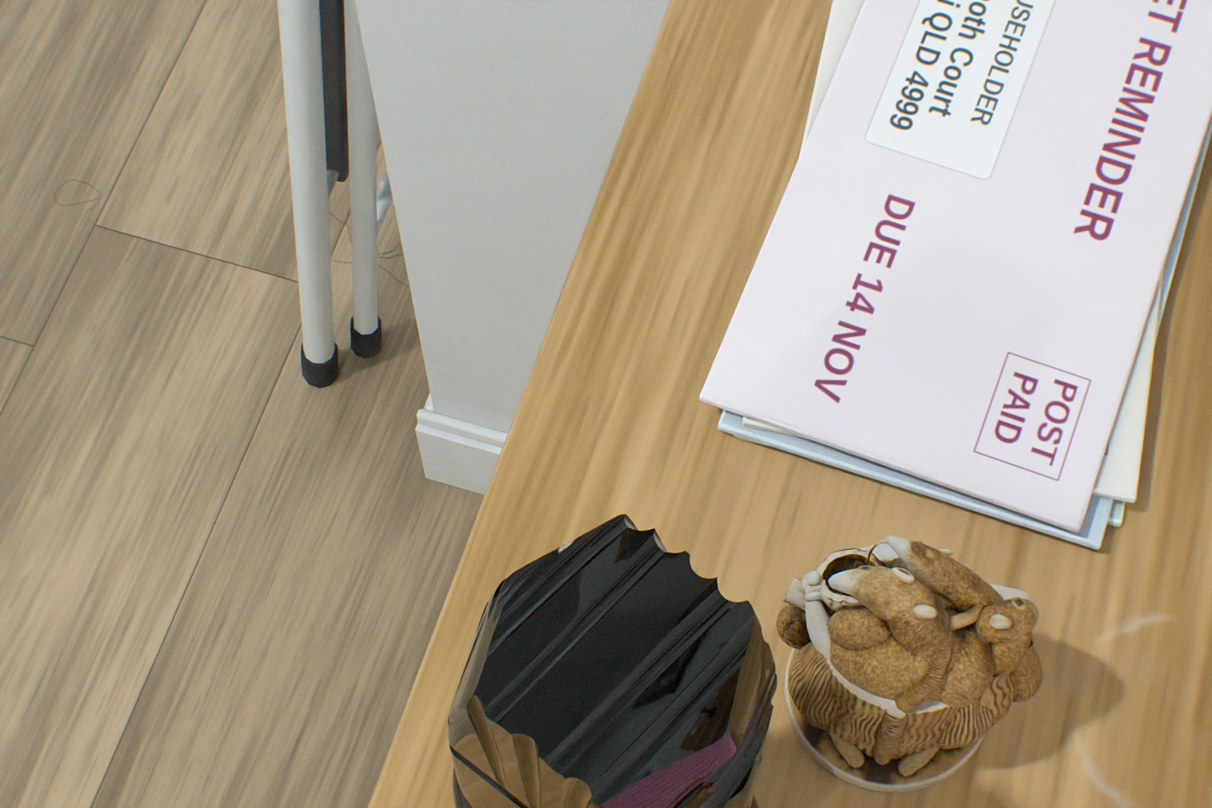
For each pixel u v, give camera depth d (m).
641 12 0.937
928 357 0.582
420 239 1.186
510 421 1.362
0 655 1.405
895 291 0.591
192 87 1.614
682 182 0.623
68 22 1.643
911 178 0.609
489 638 0.404
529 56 0.995
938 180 0.608
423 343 1.302
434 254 1.196
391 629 1.412
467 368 1.313
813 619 0.508
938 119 0.618
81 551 1.439
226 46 1.632
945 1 0.637
